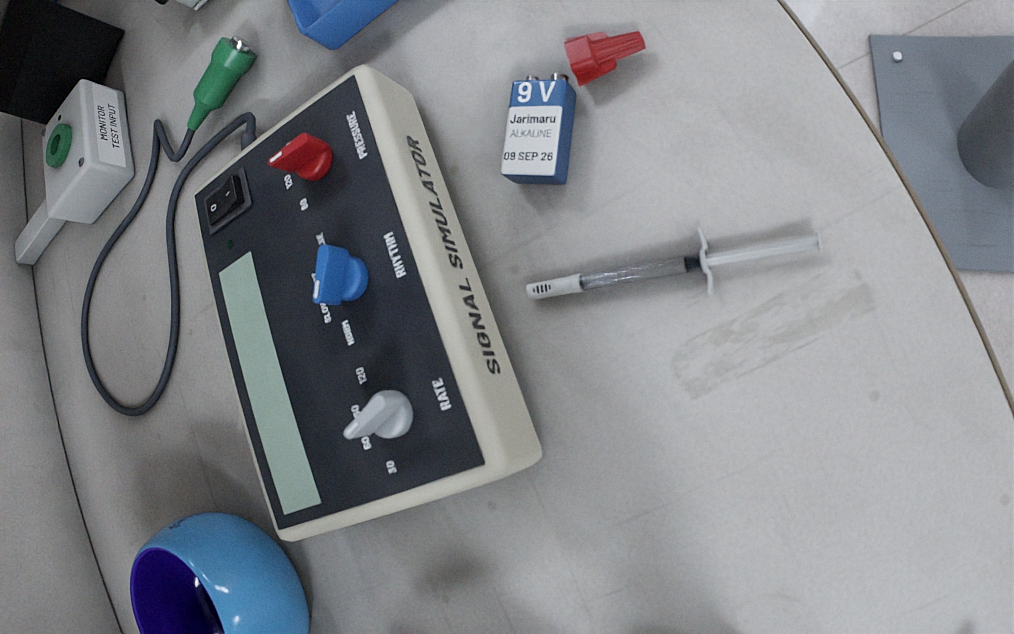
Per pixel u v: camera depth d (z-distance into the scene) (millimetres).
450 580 282
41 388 439
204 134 368
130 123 411
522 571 267
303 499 257
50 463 418
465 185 285
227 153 357
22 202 485
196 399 359
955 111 889
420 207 245
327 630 313
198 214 294
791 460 222
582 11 264
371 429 230
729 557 230
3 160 479
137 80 413
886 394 208
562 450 262
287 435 261
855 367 214
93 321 418
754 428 229
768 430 227
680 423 242
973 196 879
